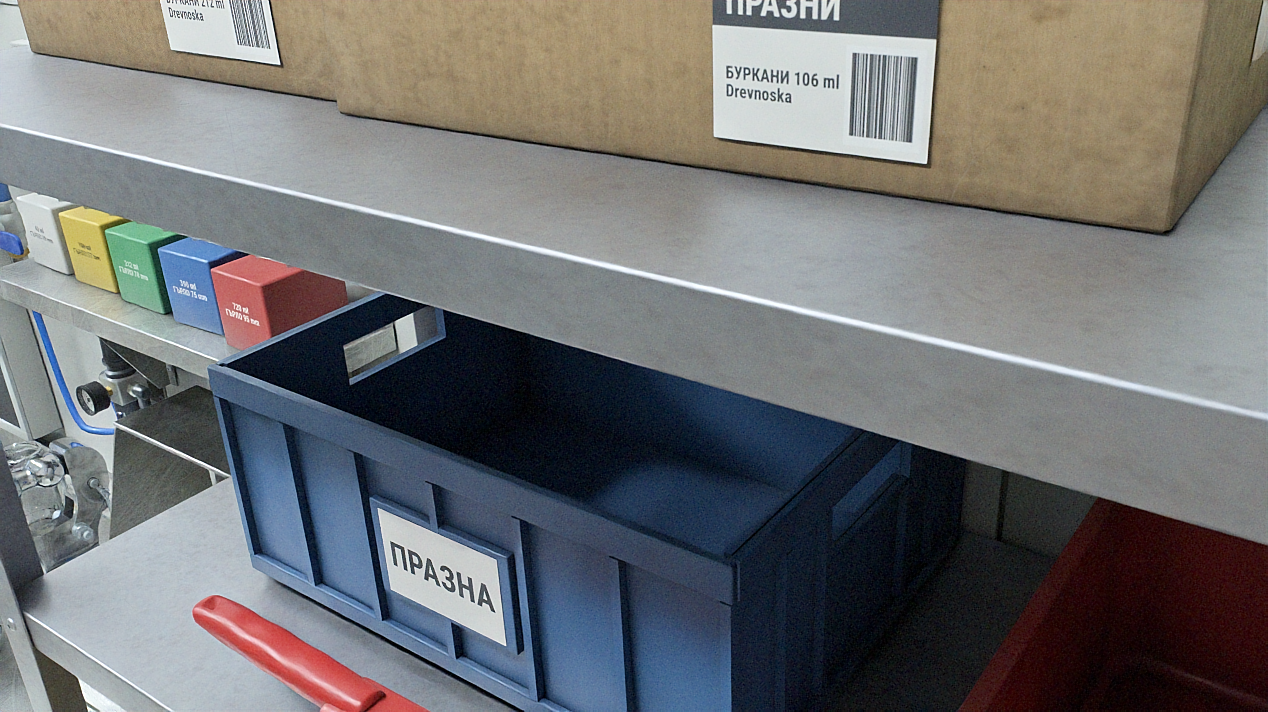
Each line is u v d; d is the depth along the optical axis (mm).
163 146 486
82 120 536
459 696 691
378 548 691
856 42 367
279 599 786
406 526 662
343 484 699
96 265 1265
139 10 616
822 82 379
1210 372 259
